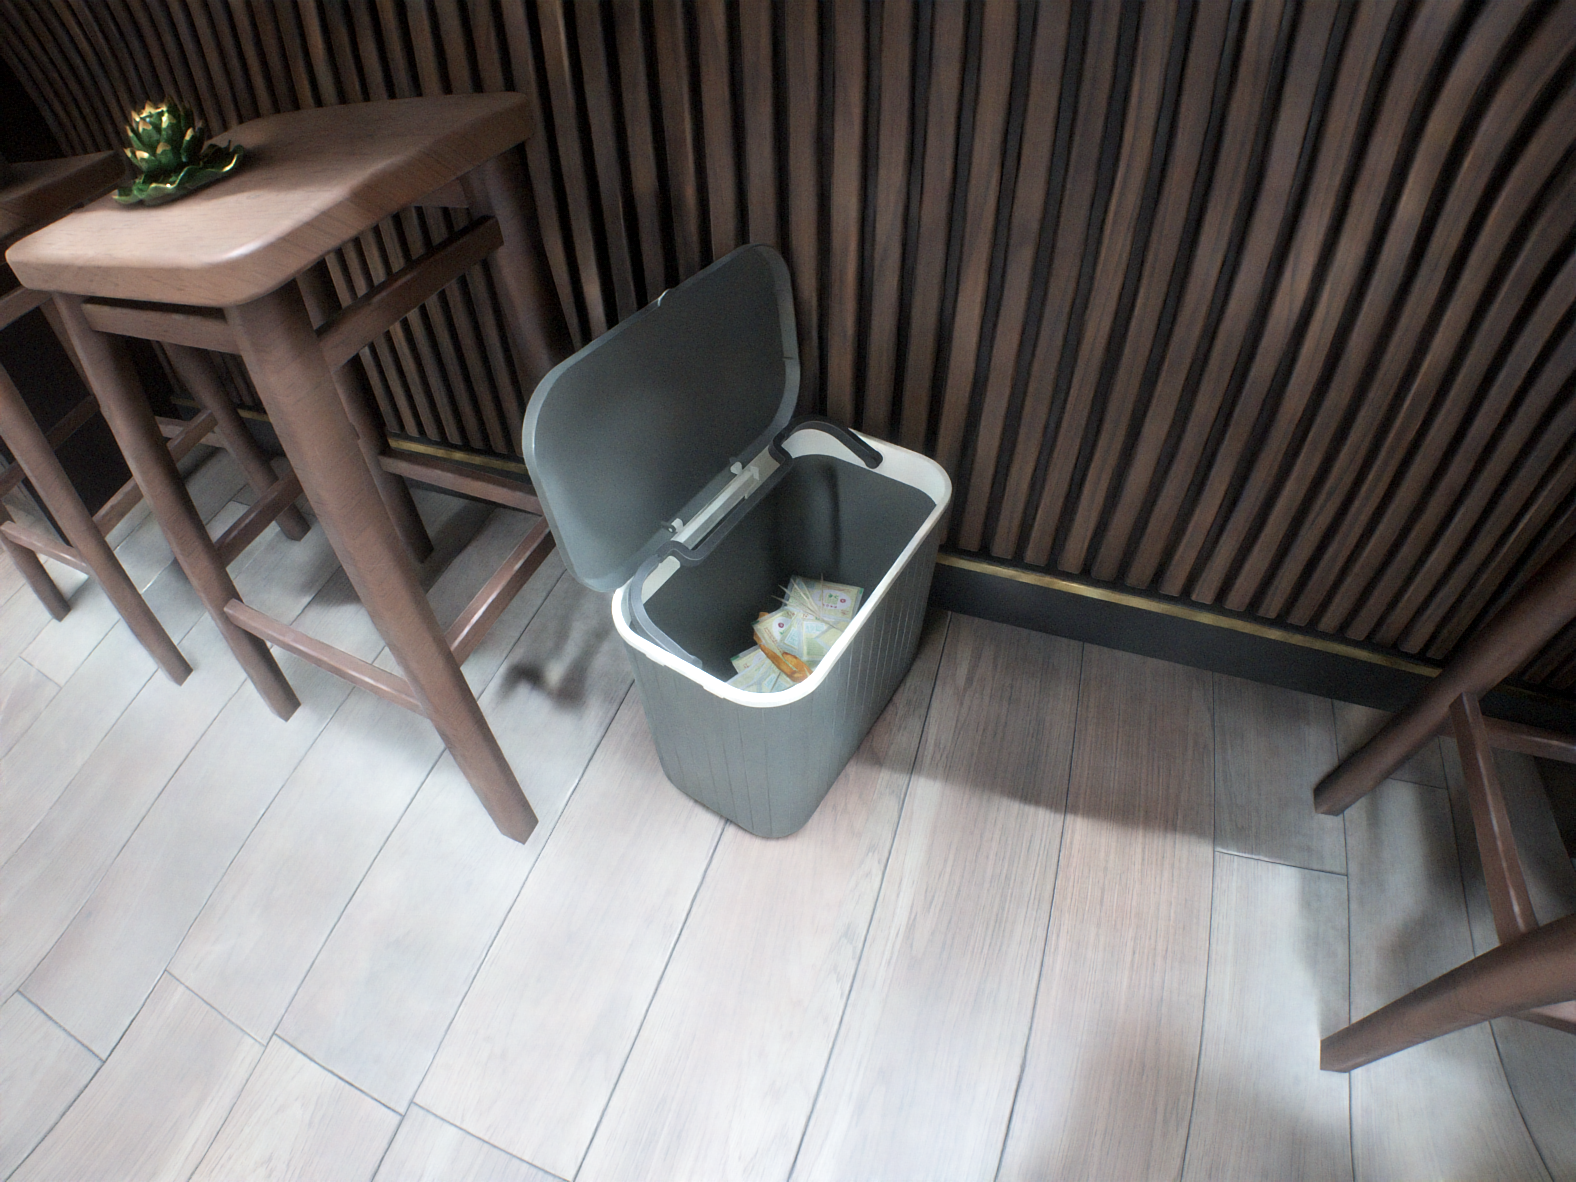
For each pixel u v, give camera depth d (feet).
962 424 2.337
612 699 2.666
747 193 2.096
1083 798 2.343
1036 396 2.181
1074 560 2.547
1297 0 1.275
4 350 2.706
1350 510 2.036
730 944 2.078
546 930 2.105
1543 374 1.514
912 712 2.597
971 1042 1.860
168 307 1.328
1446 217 1.397
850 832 2.307
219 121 2.352
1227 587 2.458
